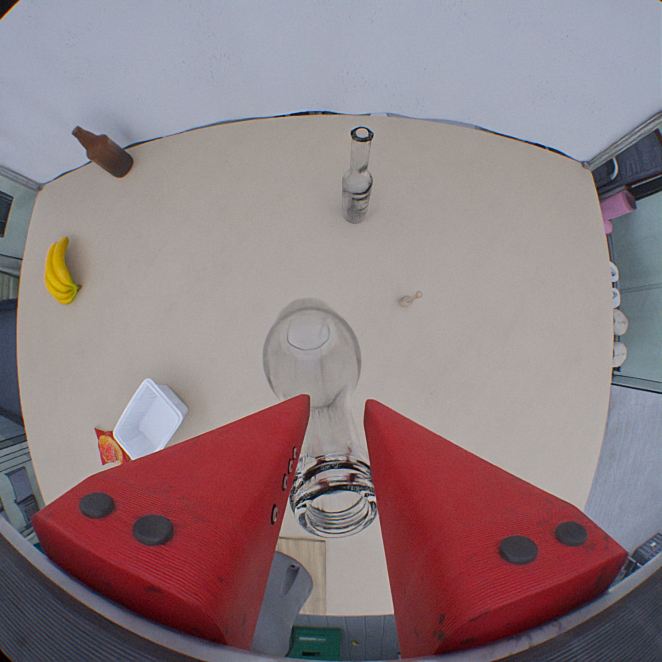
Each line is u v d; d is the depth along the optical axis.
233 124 0.562
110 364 0.566
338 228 0.560
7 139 0.278
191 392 0.563
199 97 0.458
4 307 1.296
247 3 0.232
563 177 0.554
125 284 0.565
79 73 0.243
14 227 0.893
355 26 0.300
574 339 0.554
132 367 0.565
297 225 0.561
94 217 0.566
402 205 0.558
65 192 0.568
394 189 0.559
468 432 0.558
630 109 0.273
